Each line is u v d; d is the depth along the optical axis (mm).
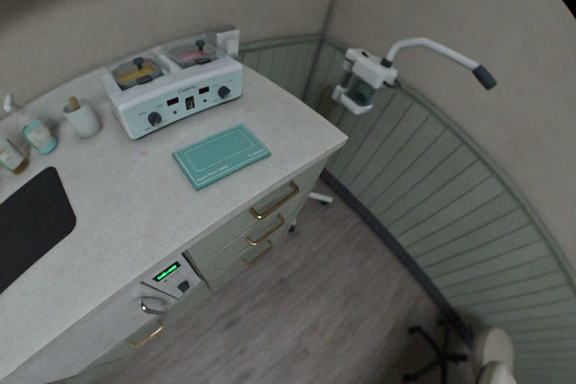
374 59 537
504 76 411
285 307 1164
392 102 824
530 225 556
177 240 365
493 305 850
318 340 1103
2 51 245
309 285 1228
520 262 646
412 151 887
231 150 445
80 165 412
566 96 275
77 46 364
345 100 684
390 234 1307
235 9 542
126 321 489
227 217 408
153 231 367
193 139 466
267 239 911
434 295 1221
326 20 785
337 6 699
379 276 1291
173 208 389
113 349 607
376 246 1379
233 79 473
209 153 436
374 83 551
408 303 1231
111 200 383
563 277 475
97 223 361
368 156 1120
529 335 685
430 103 684
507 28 315
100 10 332
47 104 406
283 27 709
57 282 308
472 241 836
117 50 443
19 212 345
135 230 364
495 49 385
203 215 389
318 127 528
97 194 386
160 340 1024
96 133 452
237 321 1110
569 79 244
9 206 347
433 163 830
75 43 355
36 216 347
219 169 421
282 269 1252
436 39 518
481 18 357
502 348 662
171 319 877
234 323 1104
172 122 485
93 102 501
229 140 457
